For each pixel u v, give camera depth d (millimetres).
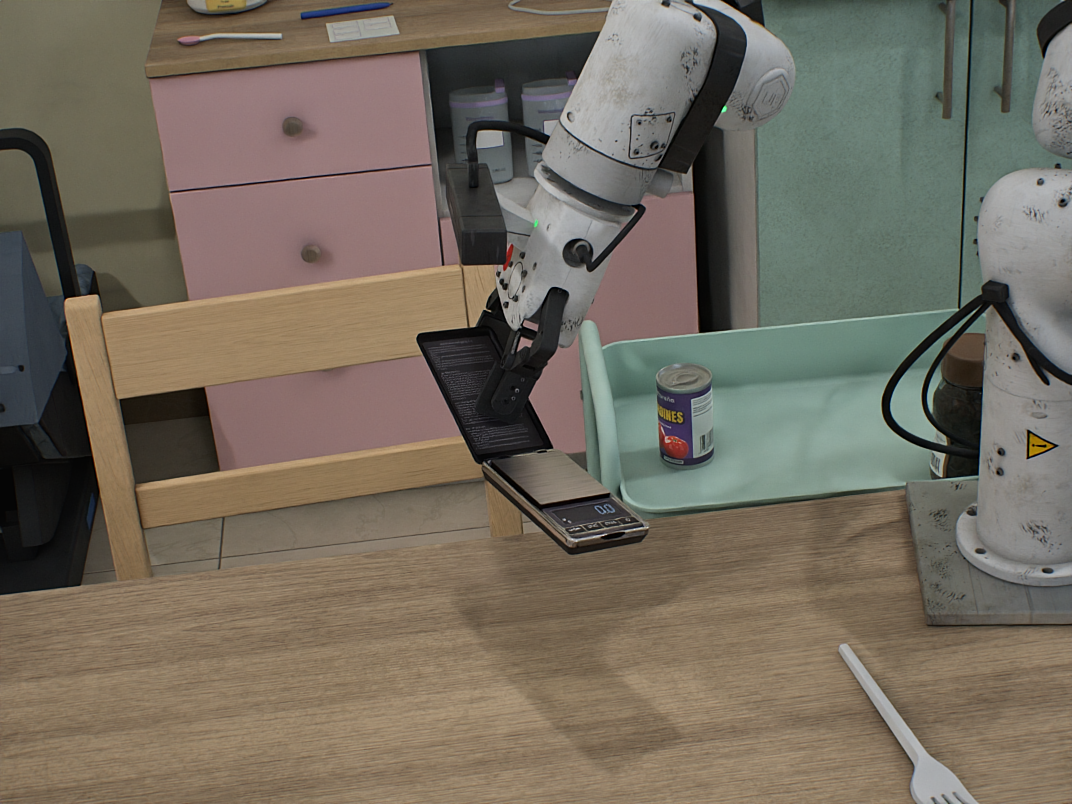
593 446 1897
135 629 1487
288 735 1356
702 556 1520
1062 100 1338
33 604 1529
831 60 2551
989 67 2580
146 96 3053
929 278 2728
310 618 1483
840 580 1476
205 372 1791
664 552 1529
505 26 2661
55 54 3005
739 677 1377
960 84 2588
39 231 3146
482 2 2771
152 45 2702
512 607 1476
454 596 1495
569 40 3065
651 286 2878
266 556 2919
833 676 1370
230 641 1464
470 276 1802
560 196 1250
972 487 1557
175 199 2731
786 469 1797
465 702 1375
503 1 2767
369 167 2738
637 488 1786
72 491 2994
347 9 2765
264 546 2945
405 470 1864
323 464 1848
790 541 1530
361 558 1554
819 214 2660
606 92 1222
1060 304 1341
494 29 2652
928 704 1335
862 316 2747
